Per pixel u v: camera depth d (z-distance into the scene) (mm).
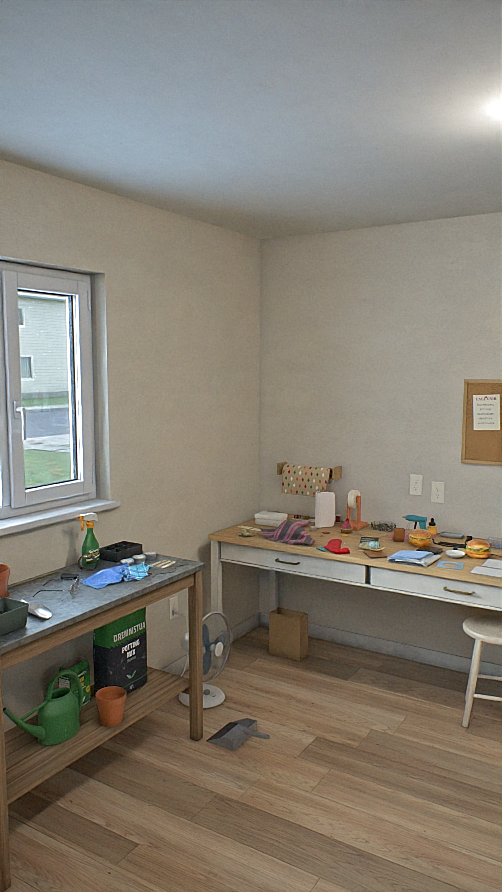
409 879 2206
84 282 3011
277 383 4143
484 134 2257
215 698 3345
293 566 3433
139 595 2595
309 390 4034
